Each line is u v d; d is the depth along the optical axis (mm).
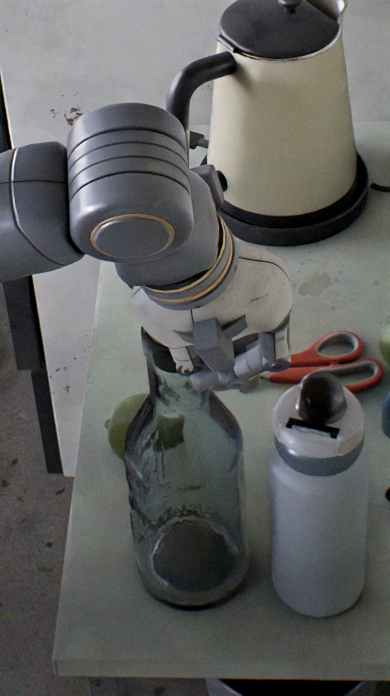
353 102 1819
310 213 1467
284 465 1035
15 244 741
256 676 1113
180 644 1118
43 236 736
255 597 1147
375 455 1252
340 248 1469
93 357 1371
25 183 745
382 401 1301
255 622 1129
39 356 2138
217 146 1473
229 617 1134
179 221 727
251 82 1395
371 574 1156
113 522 1215
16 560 2230
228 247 801
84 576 1174
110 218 720
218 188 888
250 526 1202
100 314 1417
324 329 1379
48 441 2250
